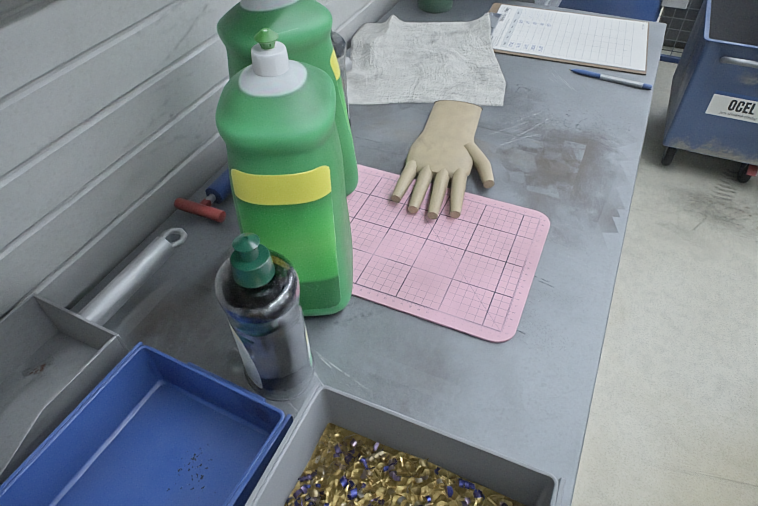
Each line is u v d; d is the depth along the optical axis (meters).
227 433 0.495
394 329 0.578
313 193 0.465
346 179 0.692
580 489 1.312
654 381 1.514
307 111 0.428
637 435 1.405
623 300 1.716
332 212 0.492
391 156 0.794
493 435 0.494
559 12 1.131
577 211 0.704
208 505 0.451
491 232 0.674
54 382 0.535
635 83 0.919
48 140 0.543
